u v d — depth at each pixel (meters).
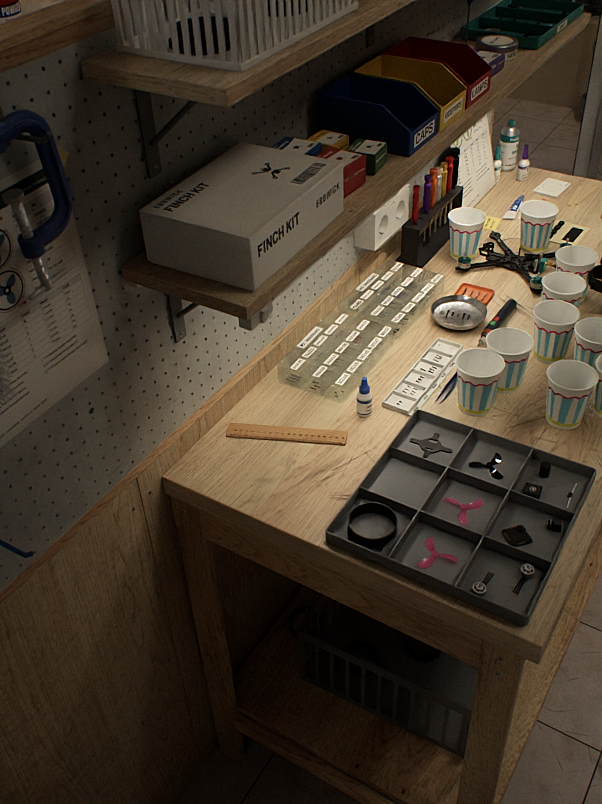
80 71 0.938
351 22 1.012
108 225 1.054
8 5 3.061
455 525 1.202
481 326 1.618
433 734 1.674
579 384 1.387
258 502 1.282
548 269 1.768
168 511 1.386
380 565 1.177
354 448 1.367
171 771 1.708
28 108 0.894
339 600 1.269
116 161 1.031
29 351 1.003
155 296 1.180
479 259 1.811
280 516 1.258
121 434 1.212
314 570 1.260
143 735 1.556
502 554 1.182
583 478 1.290
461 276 1.760
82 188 0.996
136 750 1.551
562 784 1.792
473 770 1.334
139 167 1.070
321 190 1.106
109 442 1.194
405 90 1.371
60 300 1.020
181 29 0.889
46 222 0.924
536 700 1.728
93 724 1.393
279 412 1.444
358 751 1.658
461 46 1.511
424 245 1.857
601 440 1.358
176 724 1.660
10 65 0.856
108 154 1.016
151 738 1.587
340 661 1.810
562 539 1.173
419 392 1.466
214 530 1.351
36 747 1.273
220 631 1.556
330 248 1.158
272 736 1.709
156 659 1.508
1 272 0.929
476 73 1.524
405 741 1.671
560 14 1.804
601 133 3.510
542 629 1.088
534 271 1.752
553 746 1.858
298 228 1.081
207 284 1.052
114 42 0.968
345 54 1.417
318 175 1.109
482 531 1.216
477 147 1.971
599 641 2.059
